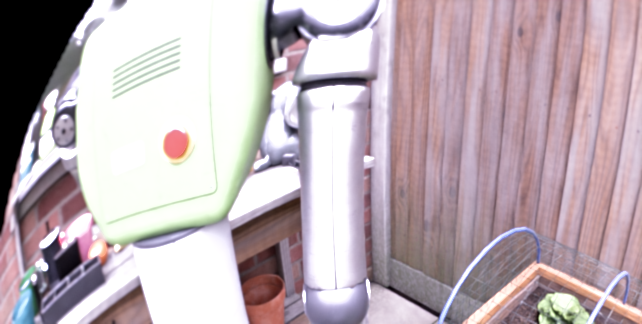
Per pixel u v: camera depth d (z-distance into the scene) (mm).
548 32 1200
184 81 305
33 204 546
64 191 690
